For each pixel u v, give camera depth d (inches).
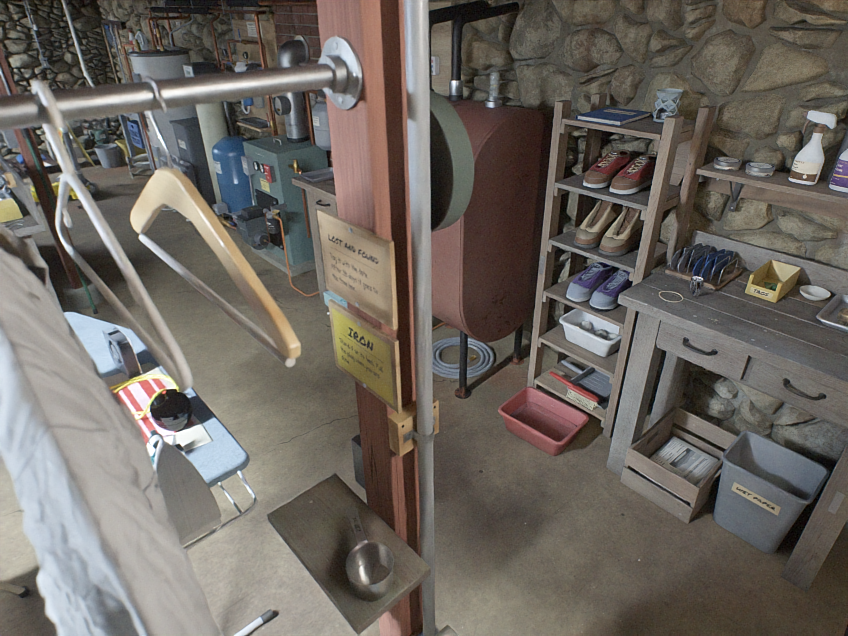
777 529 77.74
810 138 74.35
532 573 78.95
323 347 130.43
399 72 25.77
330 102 27.32
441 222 29.57
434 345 129.13
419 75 24.08
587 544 82.94
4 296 15.52
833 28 70.28
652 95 89.38
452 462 97.85
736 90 81.14
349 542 39.24
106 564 14.24
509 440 102.42
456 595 76.25
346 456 99.53
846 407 63.73
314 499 42.64
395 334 32.33
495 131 86.44
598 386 109.42
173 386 61.73
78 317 75.53
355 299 31.74
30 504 14.78
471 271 95.45
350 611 34.85
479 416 108.35
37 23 269.42
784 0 72.34
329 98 27.26
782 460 81.89
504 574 78.89
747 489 78.68
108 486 14.65
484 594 76.31
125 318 21.19
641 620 72.83
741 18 75.54
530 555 81.48
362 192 27.96
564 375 112.97
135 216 28.72
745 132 80.20
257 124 181.92
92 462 14.56
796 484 81.33
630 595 75.85
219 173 185.47
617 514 87.60
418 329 30.80
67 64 284.64
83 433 15.01
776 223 83.31
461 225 89.73
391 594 35.80
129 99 19.90
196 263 172.73
